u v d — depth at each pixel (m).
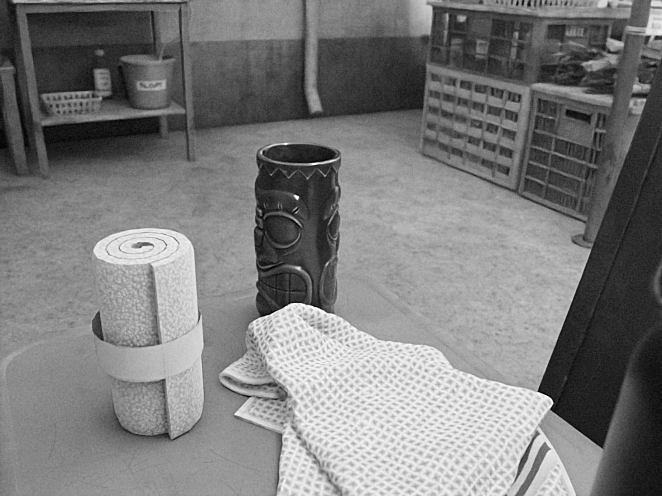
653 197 0.569
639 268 0.579
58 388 0.491
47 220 1.892
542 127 2.115
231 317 0.602
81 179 2.264
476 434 0.416
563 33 2.123
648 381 0.190
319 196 0.522
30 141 2.553
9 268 1.586
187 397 0.437
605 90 2.051
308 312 0.511
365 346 0.531
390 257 1.731
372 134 3.042
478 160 2.432
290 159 0.569
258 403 0.480
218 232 1.851
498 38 2.216
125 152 2.609
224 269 1.626
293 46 3.110
